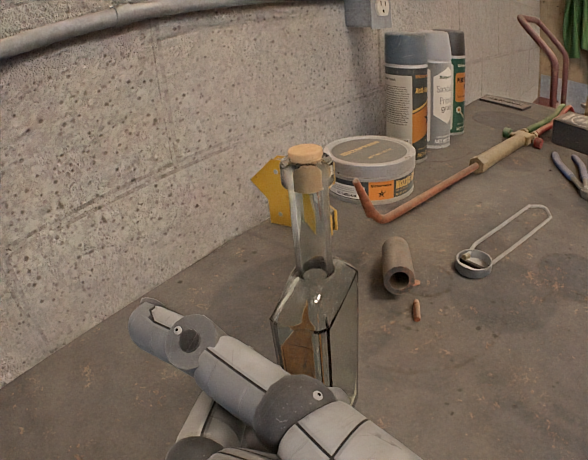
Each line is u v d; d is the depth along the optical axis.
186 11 0.349
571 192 0.524
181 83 0.391
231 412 0.103
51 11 0.259
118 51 0.325
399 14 0.666
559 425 0.228
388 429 0.252
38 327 0.332
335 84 0.584
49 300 0.336
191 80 0.399
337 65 0.575
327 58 0.554
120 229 0.384
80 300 0.365
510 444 0.225
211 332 0.111
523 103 0.996
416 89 0.577
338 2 0.535
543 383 0.263
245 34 0.432
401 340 0.322
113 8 0.291
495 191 0.537
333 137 0.617
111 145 0.352
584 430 0.219
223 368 0.104
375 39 0.631
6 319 0.302
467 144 0.705
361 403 0.273
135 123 0.365
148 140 0.382
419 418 0.256
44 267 0.326
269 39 0.462
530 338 0.304
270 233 0.481
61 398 0.278
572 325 0.307
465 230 0.456
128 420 0.265
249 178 0.506
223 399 0.102
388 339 0.324
